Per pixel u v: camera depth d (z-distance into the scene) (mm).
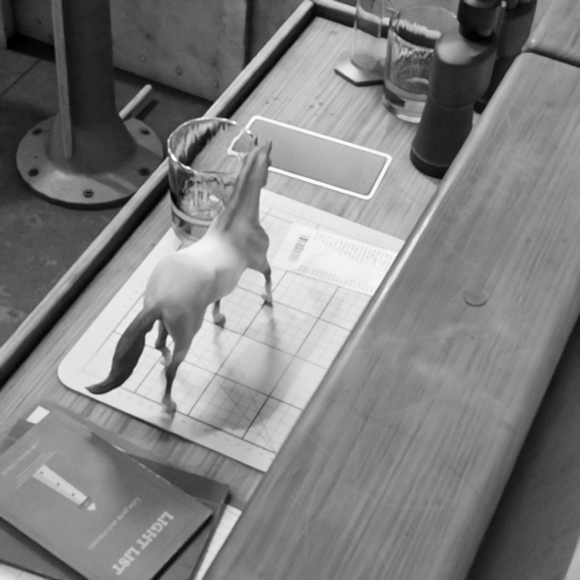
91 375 1034
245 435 1001
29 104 2654
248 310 1097
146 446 990
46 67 2749
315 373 1052
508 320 754
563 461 867
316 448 677
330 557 630
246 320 1089
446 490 663
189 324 950
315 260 1146
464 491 664
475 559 881
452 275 777
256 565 623
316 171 1236
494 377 721
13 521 915
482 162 857
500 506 910
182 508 933
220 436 999
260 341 1073
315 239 1166
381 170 1244
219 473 977
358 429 688
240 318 1090
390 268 784
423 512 652
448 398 708
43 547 904
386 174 1243
